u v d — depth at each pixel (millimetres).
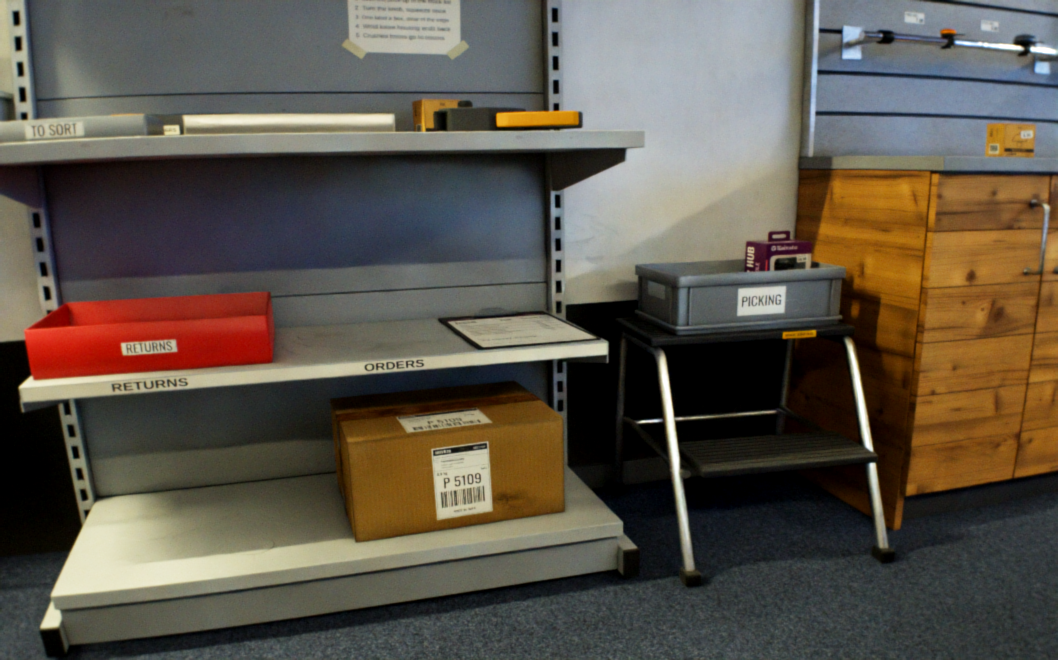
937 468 1720
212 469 1731
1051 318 1705
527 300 1822
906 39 1768
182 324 1333
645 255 1906
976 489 1848
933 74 1950
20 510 1676
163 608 1362
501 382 1774
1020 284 1658
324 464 1794
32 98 1446
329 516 1577
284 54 1566
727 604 1483
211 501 1658
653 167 1857
